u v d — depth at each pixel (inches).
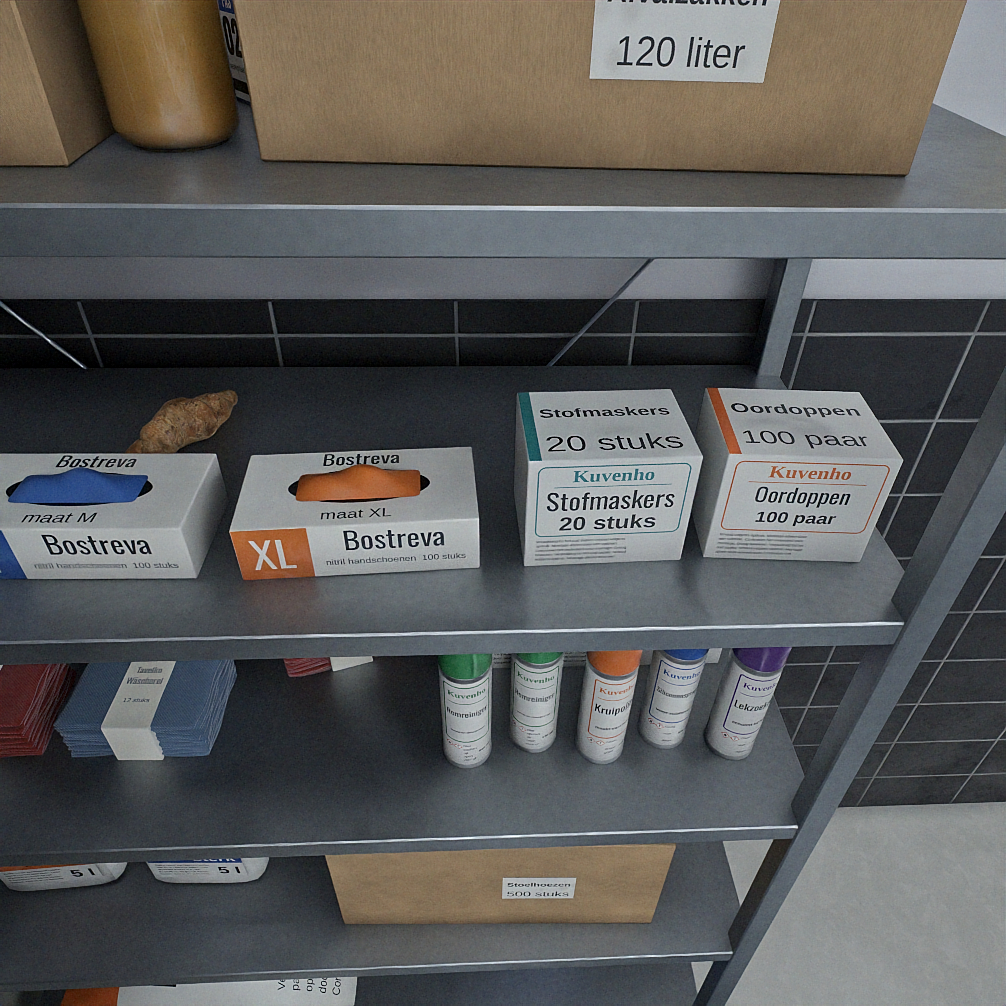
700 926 48.13
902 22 17.87
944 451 48.12
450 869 43.22
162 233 17.57
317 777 38.59
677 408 29.31
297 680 43.28
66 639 26.28
